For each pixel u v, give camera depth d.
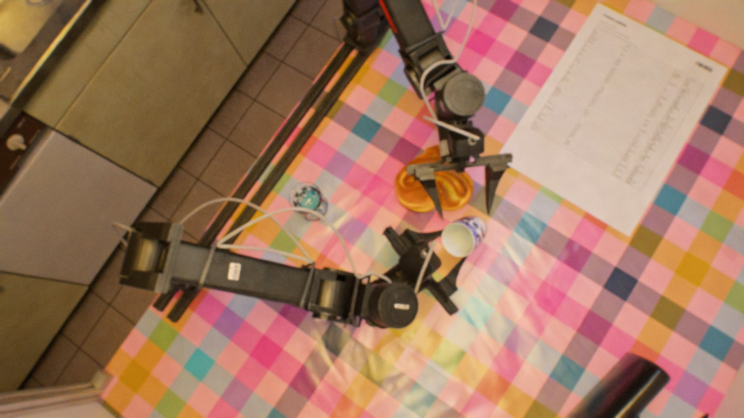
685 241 0.998
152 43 1.601
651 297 0.982
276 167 1.105
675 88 1.068
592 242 1.018
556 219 1.036
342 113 1.139
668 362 0.953
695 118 1.049
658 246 1.002
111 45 1.469
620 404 0.833
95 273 1.967
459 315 1.015
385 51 1.161
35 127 1.390
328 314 0.734
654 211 1.018
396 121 1.120
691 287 0.978
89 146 1.602
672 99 1.064
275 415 1.011
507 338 0.995
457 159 0.848
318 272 0.731
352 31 1.091
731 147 1.028
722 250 0.987
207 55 1.861
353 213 1.085
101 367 2.009
